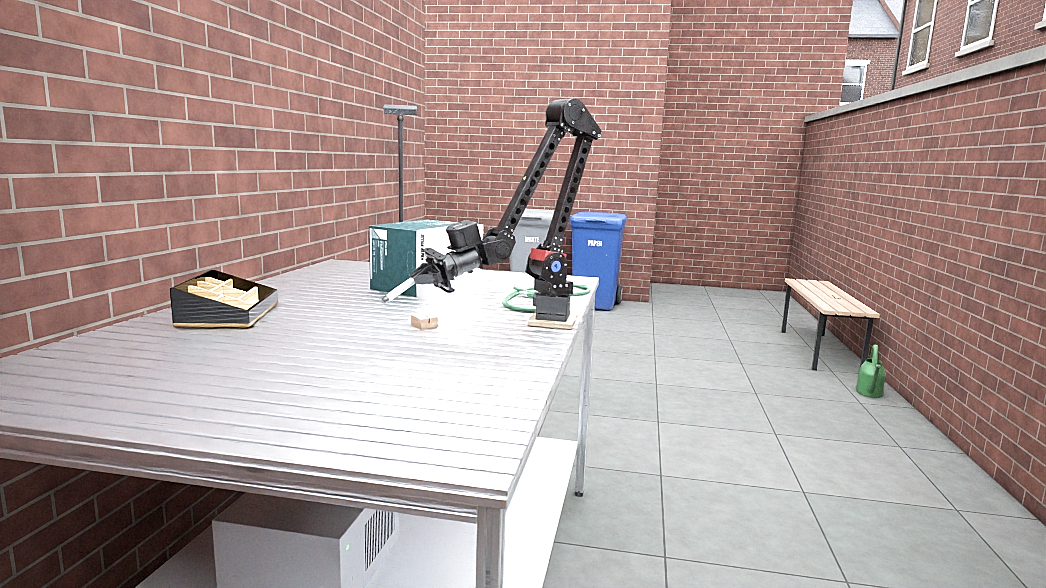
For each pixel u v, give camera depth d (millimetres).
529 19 5929
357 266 2470
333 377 1245
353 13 2849
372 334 1548
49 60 1429
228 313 1538
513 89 6079
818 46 6528
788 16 6522
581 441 2539
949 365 3331
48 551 1516
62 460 981
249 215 2199
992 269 2993
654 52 5790
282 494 920
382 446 956
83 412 1037
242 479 936
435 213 6462
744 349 4764
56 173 1466
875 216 4538
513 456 942
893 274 4144
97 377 1195
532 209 5996
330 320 1662
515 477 898
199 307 1526
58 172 1471
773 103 6707
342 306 1818
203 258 1983
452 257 1504
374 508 896
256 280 2267
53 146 1454
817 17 6477
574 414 3420
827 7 6443
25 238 1403
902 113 4189
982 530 2446
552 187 6199
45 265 1455
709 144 6901
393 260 1985
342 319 1677
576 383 3899
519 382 1253
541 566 1770
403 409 1099
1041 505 2523
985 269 3053
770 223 6952
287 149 2403
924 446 3183
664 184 7069
